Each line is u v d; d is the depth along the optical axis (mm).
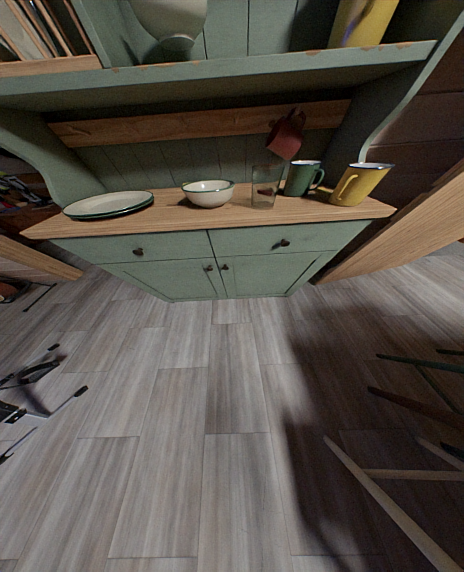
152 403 670
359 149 368
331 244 452
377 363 734
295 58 230
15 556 433
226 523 452
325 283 1133
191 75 241
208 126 411
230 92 331
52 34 287
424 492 472
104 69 232
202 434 591
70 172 442
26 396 715
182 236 390
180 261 508
